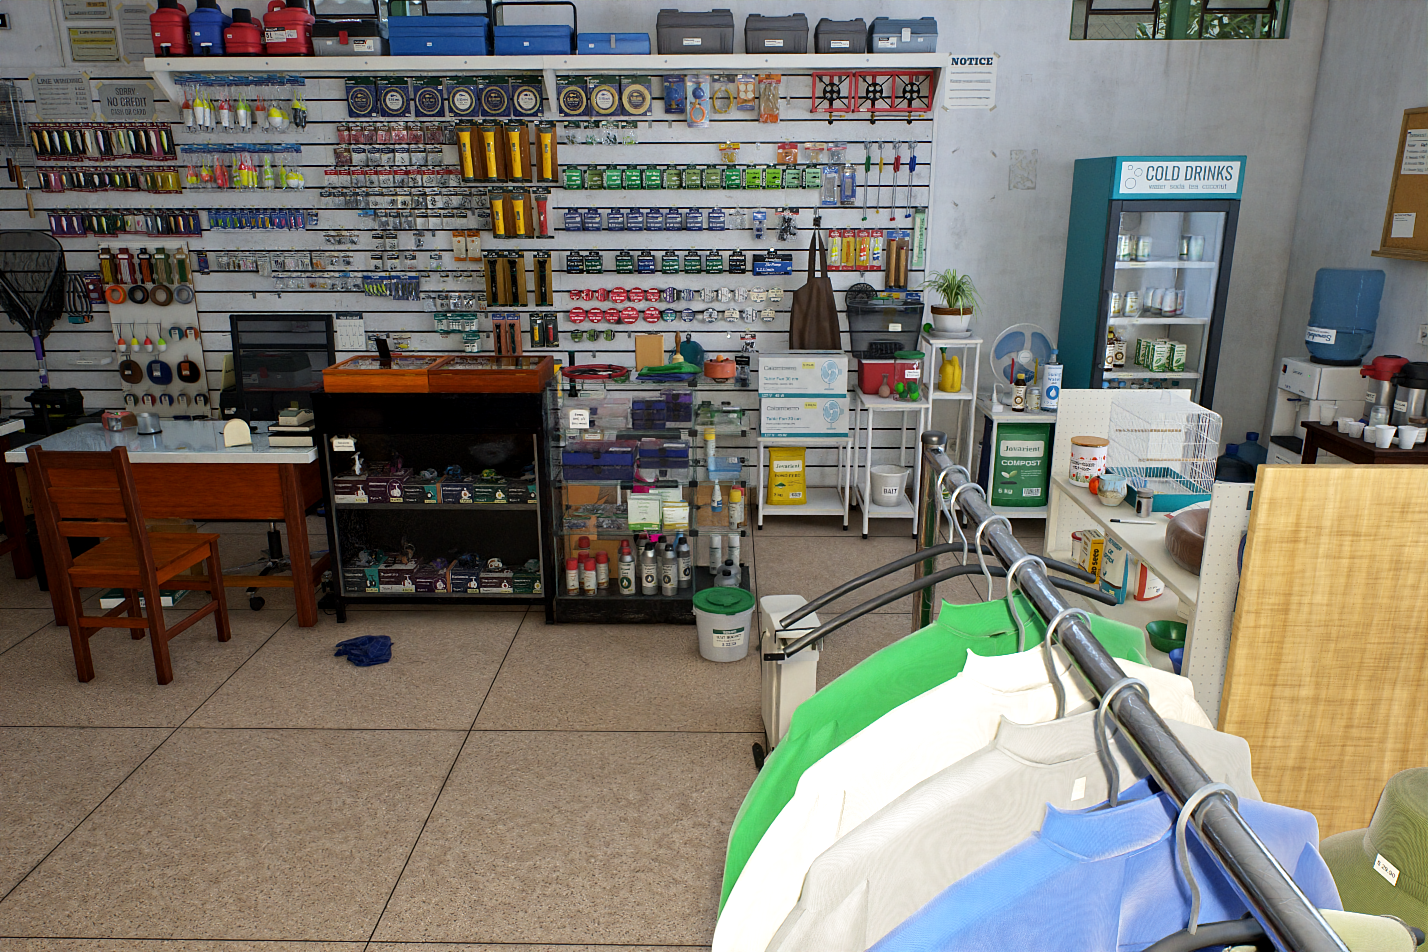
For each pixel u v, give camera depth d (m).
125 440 4.225
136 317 5.605
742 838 0.917
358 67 4.955
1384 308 4.635
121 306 5.589
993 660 0.844
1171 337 5.362
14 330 5.657
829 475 5.795
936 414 5.703
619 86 5.235
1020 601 0.974
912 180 5.335
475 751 3.291
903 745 0.825
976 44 5.163
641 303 5.544
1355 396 4.548
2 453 4.587
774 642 3.062
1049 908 0.634
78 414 5.518
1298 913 0.437
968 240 5.434
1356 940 0.590
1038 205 5.377
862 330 5.216
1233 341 5.556
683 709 3.552
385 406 4.002
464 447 4.406
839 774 0.811
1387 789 1.098
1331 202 5.046
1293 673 1.353
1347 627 1.333
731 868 0.924
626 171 5.265
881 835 0.710
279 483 4.066
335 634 4.159
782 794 0.918
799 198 5.373
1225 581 2.545
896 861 0.715
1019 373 5.293
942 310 5.172
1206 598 2.558
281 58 4.950
